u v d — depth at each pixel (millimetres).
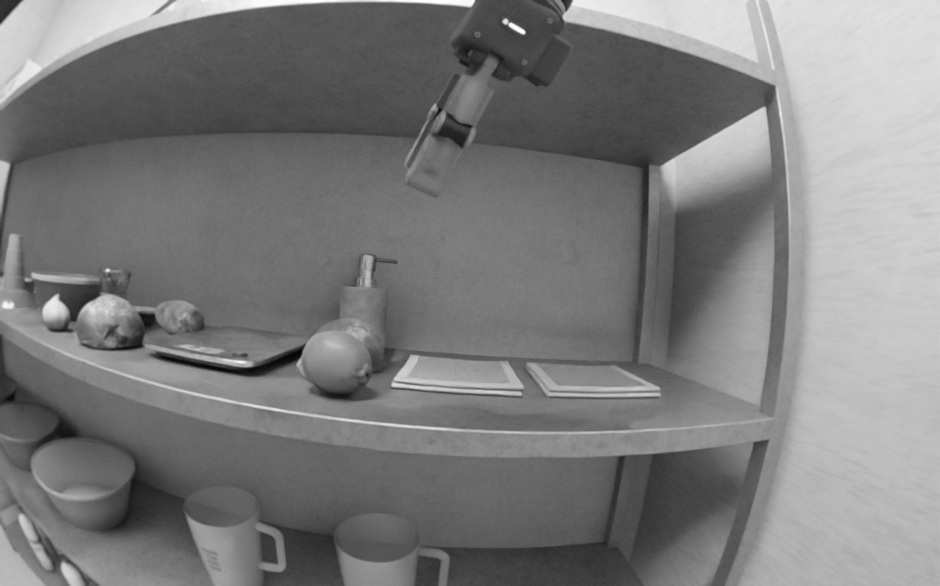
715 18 541
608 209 689
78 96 335
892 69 223
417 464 635
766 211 456
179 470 572
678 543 535
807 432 342
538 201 674
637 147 602
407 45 368
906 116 221
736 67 336
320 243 627
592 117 515
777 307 348
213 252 601
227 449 591
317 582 467
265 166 617
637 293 691
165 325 438
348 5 295
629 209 694
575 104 482
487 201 663
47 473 307
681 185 686
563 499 664
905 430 210
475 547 641
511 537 650
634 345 684
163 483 563
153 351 354
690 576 474
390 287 640
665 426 319
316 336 335
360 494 620
